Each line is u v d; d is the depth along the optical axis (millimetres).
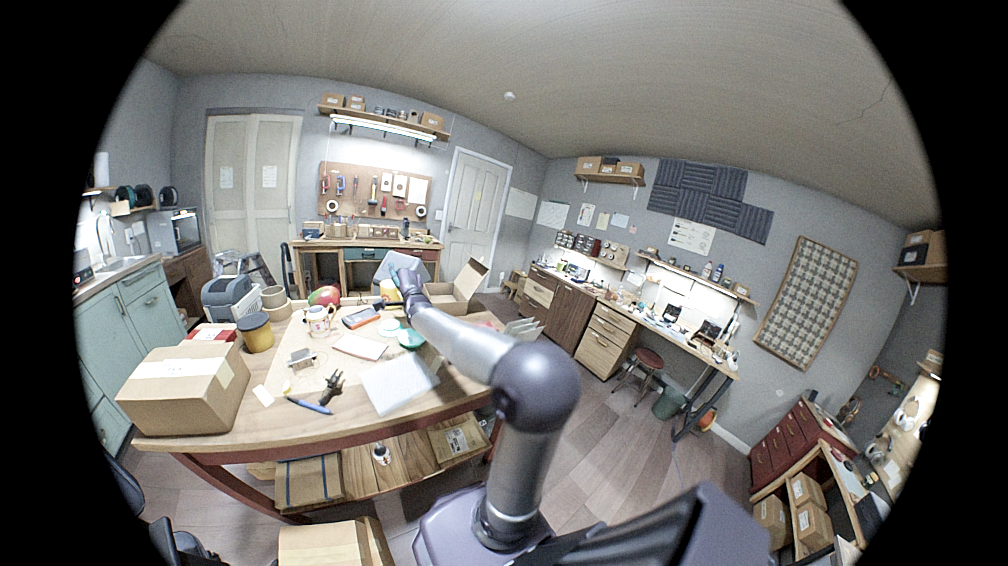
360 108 1144
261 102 617
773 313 861
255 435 153
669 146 1299
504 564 204
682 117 872
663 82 670
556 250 2858
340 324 516
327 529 237
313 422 240
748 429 916
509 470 180
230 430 124
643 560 55
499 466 191
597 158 1955
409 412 349
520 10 476
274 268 1327
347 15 362
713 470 815
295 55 488
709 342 1253
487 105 1553
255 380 232
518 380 161
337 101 990
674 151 1333
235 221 909
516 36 661
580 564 103
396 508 552
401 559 357
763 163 734
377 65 882
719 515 58
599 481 857
